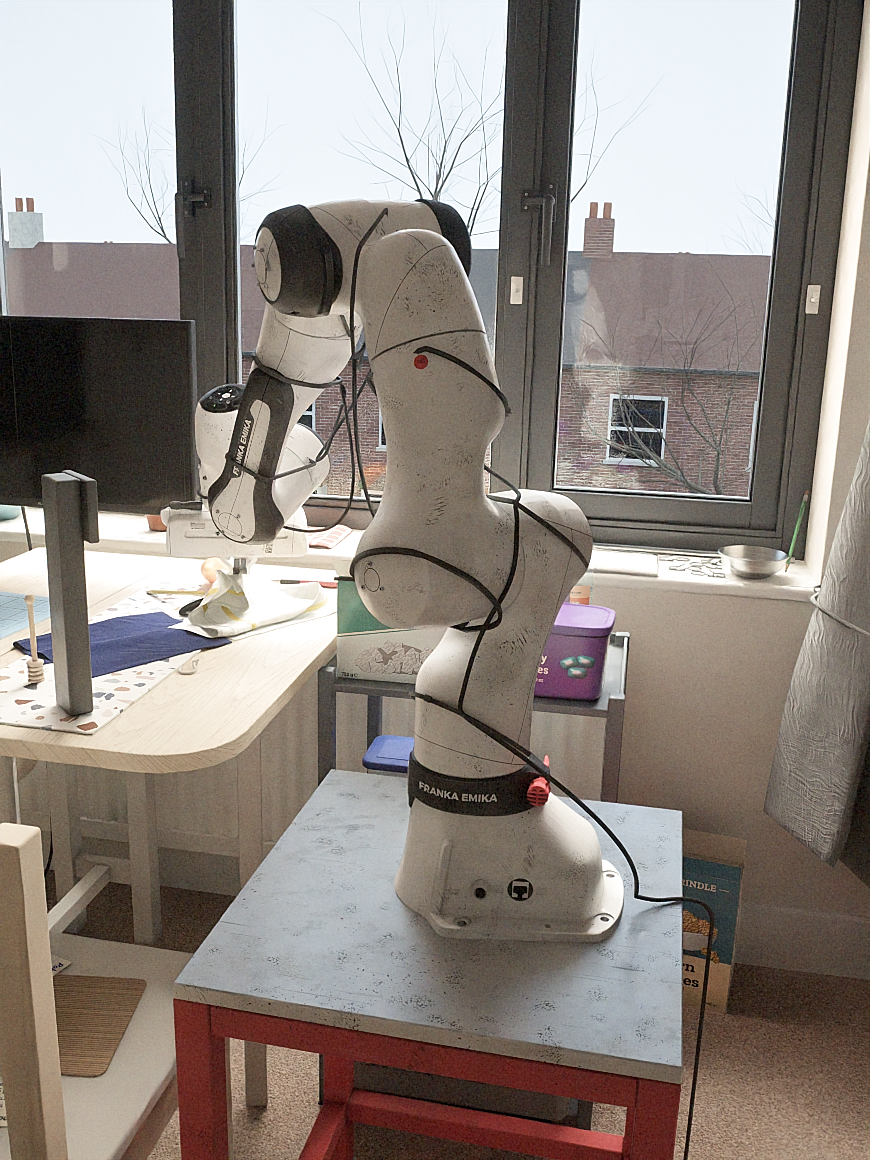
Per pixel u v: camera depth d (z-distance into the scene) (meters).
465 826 0.980
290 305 1.010
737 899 1.847
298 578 1.834
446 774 0.980
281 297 1.006
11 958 0.822
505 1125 1.358
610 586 1.919
